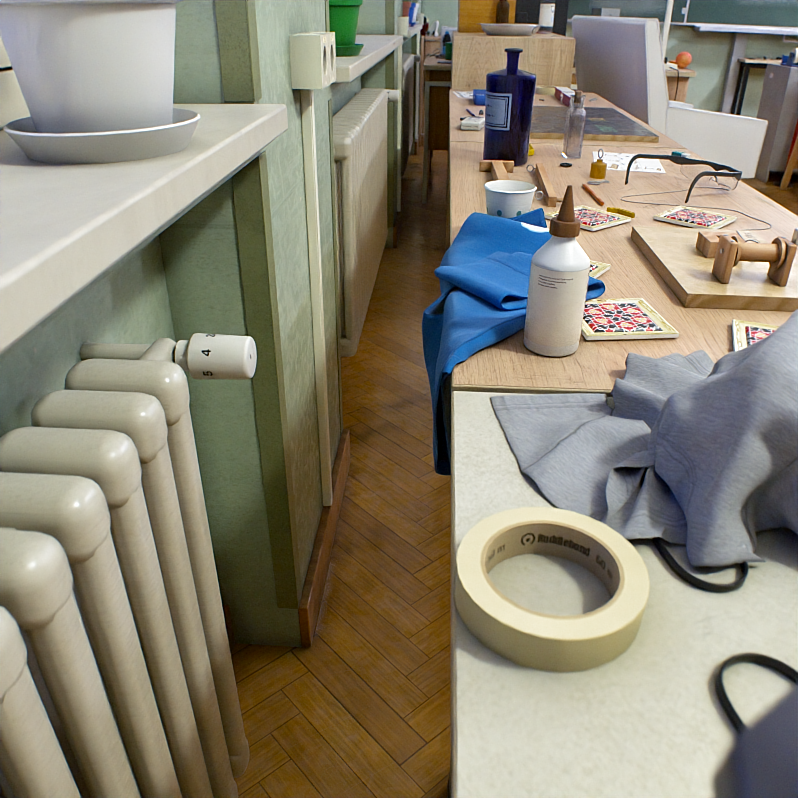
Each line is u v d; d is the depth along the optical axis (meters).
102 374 0.614
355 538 1.539
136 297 0.846
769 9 5.360
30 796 0.417
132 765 0.639
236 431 1.050
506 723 0.337
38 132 0.523
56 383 0.672
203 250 0.912
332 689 1.197
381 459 1.806
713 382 0.462
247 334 0.969
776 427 0.415
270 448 1.059
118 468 0.513
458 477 0.513
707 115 2.937
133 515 0.540
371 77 2.984
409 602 1.376
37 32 0.463
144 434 0.565
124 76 0.493
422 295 2.814
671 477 0.472
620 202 1.237
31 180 0.461
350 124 1.910
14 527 0.458
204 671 0.724
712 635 0.385
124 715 0.562
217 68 0.801
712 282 0.830
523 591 0.414
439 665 1.244
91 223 0.371
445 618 1.340
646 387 0.629
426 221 3.767
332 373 1.542
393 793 1.036
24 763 0.401
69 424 0.561
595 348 0.707
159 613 0.597
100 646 0.522
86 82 0.485
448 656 1.261
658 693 0.352
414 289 2.872
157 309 0.912
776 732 0.133
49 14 0.455
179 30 0.783
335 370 1.587
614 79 3.013
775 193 4.498
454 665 0.368
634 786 0.308
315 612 1.313
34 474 0.482
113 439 0.521
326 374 1.458
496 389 0.637
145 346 0.714
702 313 0.792
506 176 1.309
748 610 0.401
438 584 1.419
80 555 0.471
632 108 2.958
